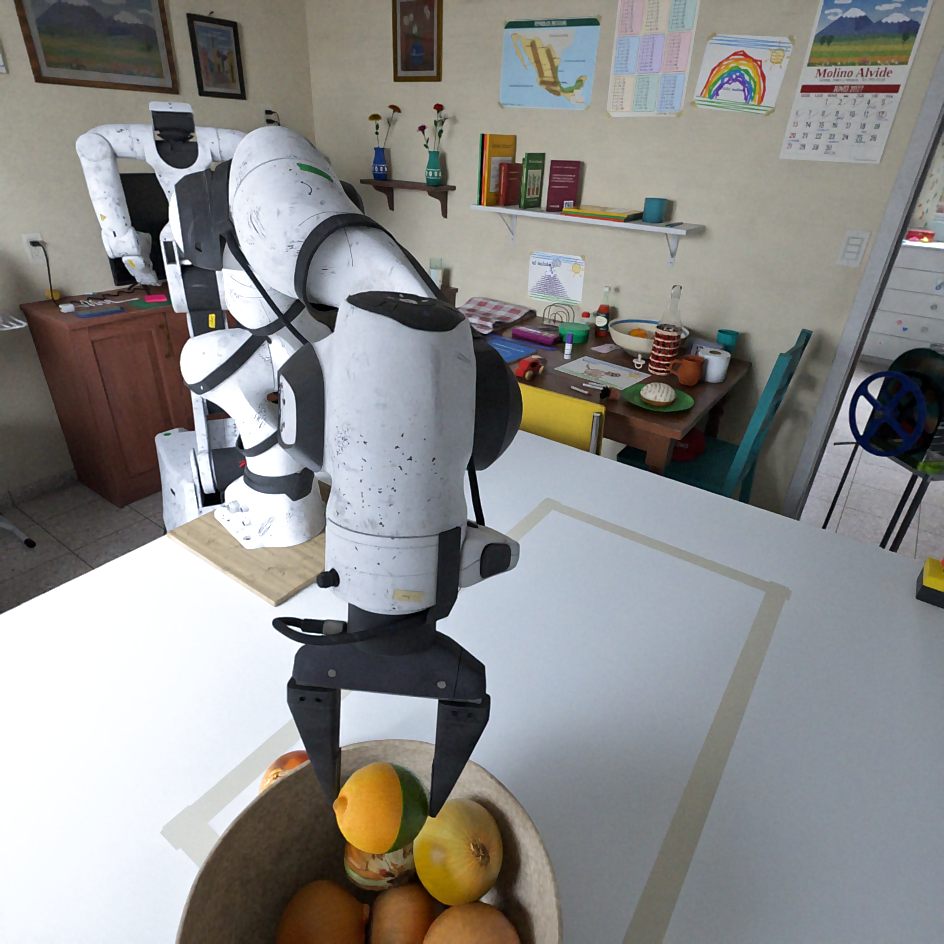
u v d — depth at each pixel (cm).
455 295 306.6
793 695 86.2
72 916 58.7
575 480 138.0
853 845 67.8
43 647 88.2
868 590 107.6
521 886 52.7
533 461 145.3
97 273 257.4
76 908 59.3
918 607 104.1
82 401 238.8
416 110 280.4
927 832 69.5
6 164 221.2
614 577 107.8
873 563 114.7
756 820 69.9
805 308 217.3
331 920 50.3
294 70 301.1
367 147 304.9
